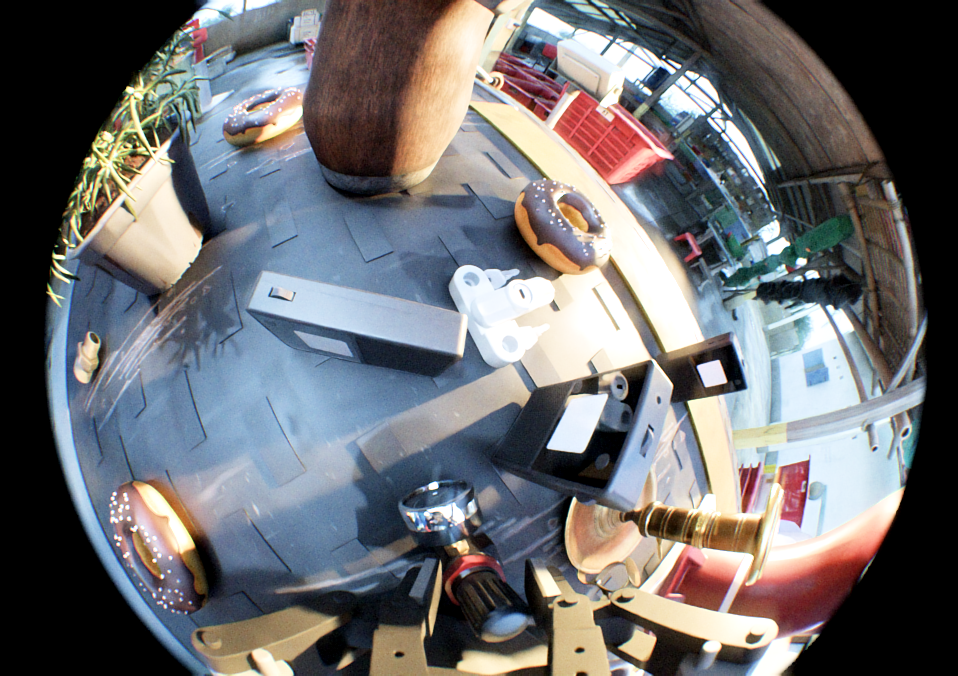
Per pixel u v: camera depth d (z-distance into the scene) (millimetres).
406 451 136
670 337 262
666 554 187
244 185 127
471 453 150
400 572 110
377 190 166
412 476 132
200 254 103
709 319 2090
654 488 188
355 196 167
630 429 76
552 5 2182
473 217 202
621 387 96
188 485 66
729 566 116
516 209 198
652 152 726
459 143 230
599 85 472
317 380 127
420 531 92
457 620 83
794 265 1044
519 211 192
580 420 106
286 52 1098
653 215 2187
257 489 93
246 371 109
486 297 156
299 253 140
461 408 156
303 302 81
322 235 149
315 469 113
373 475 125
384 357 116
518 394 173
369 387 139
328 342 102
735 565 111
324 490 111
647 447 74
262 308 73
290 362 123
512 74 1782
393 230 171
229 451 91
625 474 69
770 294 1513
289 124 143
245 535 76
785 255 1121
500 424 162
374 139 112
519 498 151
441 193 198
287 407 116
